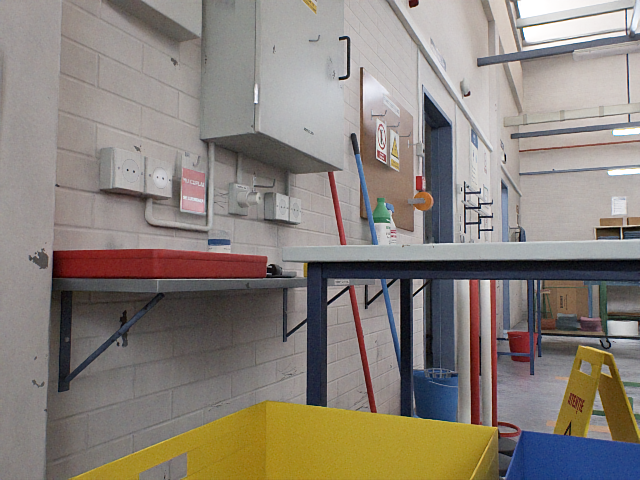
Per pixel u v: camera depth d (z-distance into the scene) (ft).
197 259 3.230
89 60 3.735
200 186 4.694
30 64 2.994
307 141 5.371
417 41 11.596
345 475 2.762
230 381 5.179
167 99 4.452
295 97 5.156
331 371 7.319
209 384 4.881
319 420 2.840
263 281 3.854
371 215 7.900
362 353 6.785
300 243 6.567
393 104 9.958
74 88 3.617
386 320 9.497
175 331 4.481
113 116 3.921
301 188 6.622
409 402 5.000
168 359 4.397
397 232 10.201
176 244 4.516
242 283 3.609
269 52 4.727
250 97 4.616
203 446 2.471
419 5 12.080
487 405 7.593
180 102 4.600
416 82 11.699
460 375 6.116
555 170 33.075
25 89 2.963
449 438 2.555
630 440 5.192
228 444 2.648
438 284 14.805
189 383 4.629
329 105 5.881
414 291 11.198
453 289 14.713
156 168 4.101
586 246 2.584
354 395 8.058
